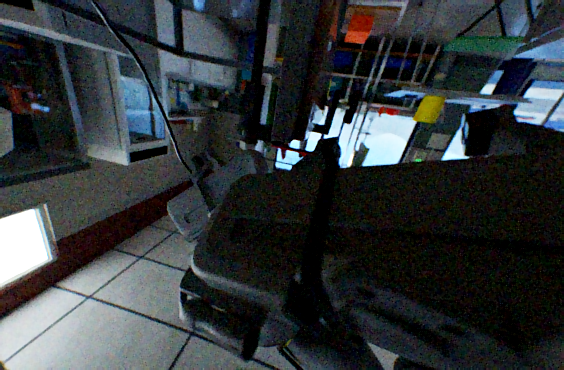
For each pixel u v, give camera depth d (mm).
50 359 1856
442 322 52
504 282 57
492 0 1785
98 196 2586
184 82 2928
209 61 882
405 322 60
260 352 2076
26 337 1973
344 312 70
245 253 95
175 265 2827
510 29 2228
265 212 109
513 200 67
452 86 3297
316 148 149
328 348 400
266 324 285
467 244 66
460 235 66
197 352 2001
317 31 220
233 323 88
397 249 72
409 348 68
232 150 4534
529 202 66
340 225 86
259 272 85
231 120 4309
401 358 483
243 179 143
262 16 493
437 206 75
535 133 89
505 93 3001
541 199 65
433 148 3598
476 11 1963
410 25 2362
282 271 80
